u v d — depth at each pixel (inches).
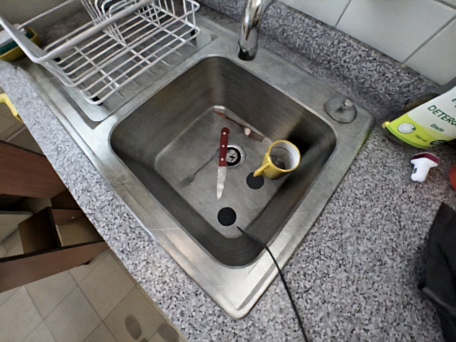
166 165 17.56
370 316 7.68
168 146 18.29
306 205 9.59
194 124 19.27
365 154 10.83
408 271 8.36
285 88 12.61
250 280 8.27
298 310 7.84
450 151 10.96
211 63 14.70
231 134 18.82
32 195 34.36
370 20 9.88
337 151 10.79
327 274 8.40
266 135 18.47
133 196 9.73
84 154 10.72
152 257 8.69
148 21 16.23
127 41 15.10
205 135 18.77
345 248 8.83
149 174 13.98
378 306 7.82
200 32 14.05
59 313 34.78
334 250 8.81
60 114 11.77
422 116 8.82
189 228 9.99
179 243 8.88
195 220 12.98
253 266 8.50
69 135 11.29
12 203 42.47
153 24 16.02
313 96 12.38
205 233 11.86
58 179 35.54
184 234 9.04
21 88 12.97
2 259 15.63
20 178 29.17
